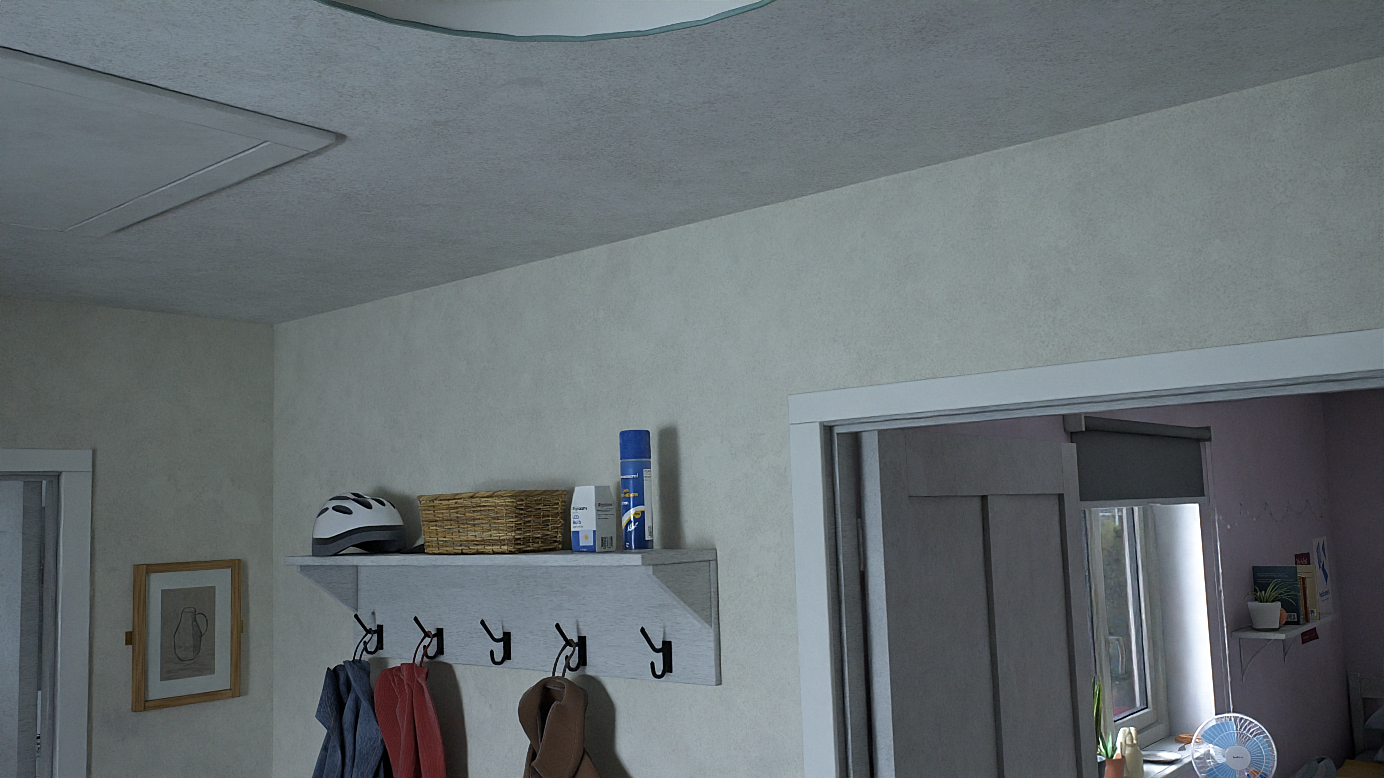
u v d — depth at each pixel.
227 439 2.962
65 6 1.188
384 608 2.678
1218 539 4.465
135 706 2.707
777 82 1.469
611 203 2.009
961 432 3.033
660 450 2.187
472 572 2.486
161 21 1.231
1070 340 1.689
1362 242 1.455
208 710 2.860
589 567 2.263
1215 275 1.565
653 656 2.144
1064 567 2.707
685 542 2.135
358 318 2.842
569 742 2.141
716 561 2.082
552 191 1.922
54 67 1.317
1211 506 4.603
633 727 2.191
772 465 2.019
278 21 1.241
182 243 2.182
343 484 2.844
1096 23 1.322
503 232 2.185
